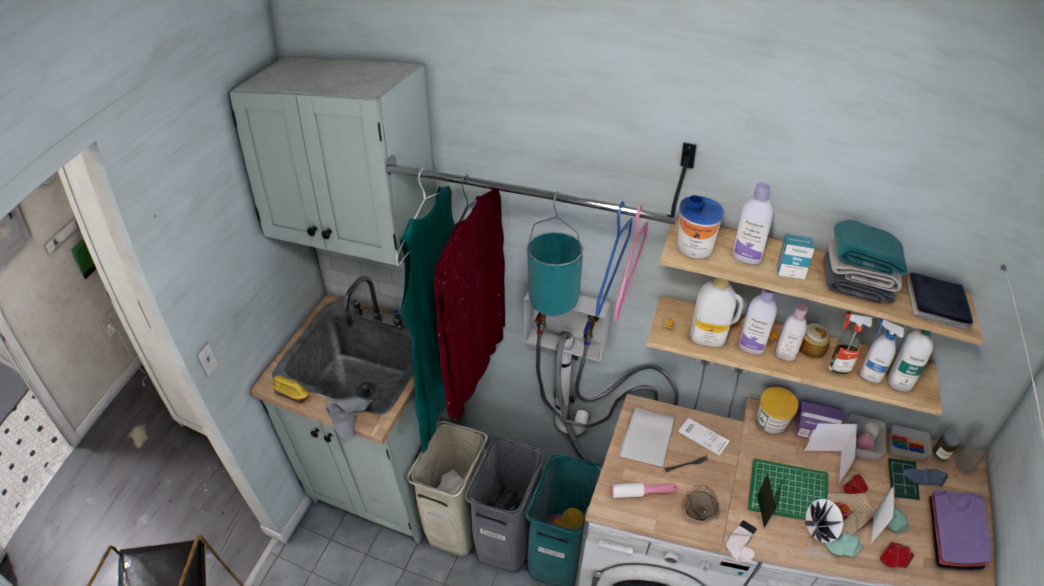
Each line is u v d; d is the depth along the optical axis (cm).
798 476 209.7
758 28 151.2
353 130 183.2
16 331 263.7
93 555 266.7
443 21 181.3
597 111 185.4
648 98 177.0
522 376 275.0
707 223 173.4
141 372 367.5
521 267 235.8
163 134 167.0
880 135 156.1
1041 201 142.7
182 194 182.6
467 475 255.2
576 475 267.2
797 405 220.3
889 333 177.9
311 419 241.8
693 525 198.3
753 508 201.3
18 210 248.5
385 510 274.6
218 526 290.1
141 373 366.9
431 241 200.5
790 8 143.9
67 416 310.7
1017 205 147.8
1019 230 152.1
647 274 218.3
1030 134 132.8
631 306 229.8
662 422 229.1
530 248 191.7
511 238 228.6
